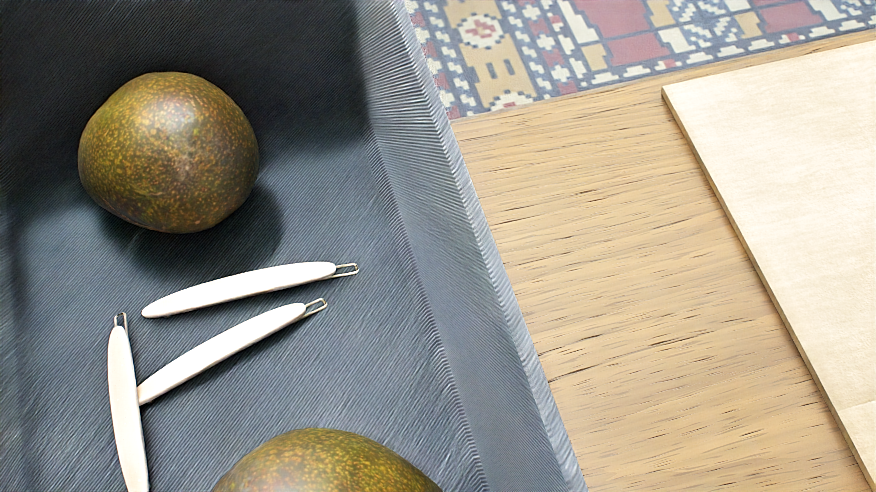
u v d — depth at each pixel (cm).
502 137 48.1
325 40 58.1
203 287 54.3
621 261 44.1
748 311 42.6
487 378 41.9
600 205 45.8
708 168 46.2
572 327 42.5
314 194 58.6
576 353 41.8
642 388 40.8
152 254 56.7
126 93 52.9
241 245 56.9
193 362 51.9
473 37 115.2
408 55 42.8
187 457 50.1
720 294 43.1
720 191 45.5
